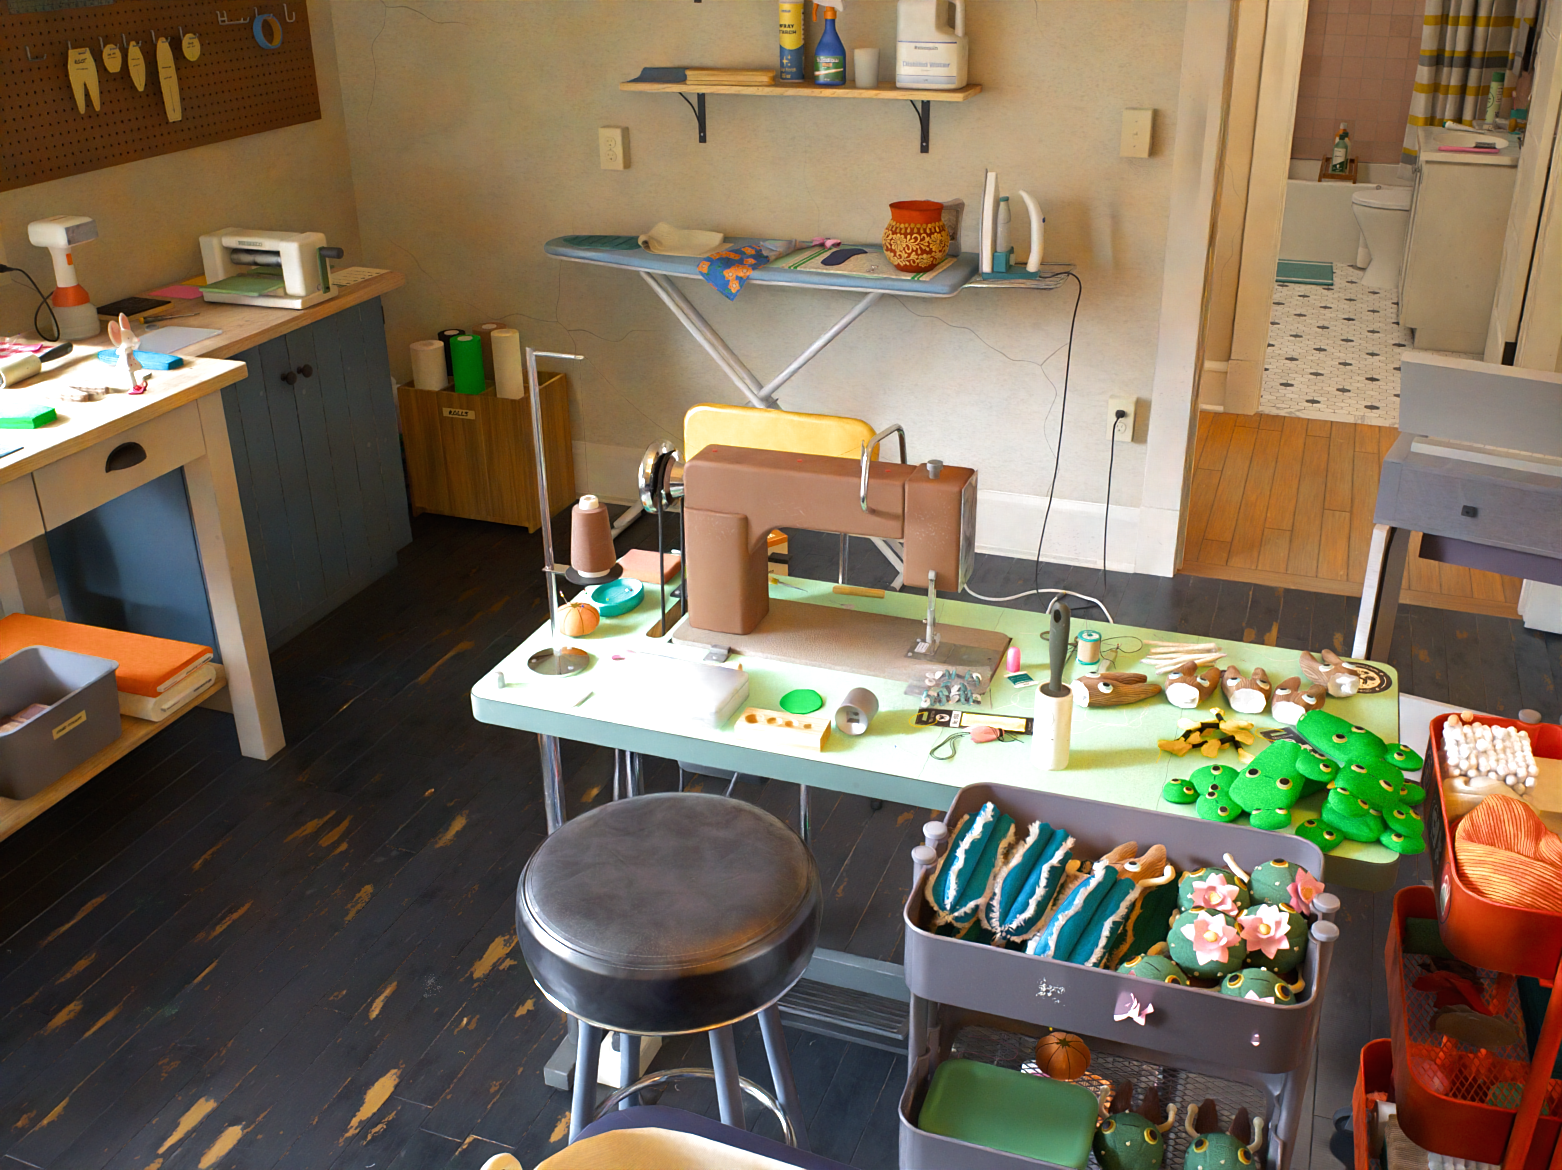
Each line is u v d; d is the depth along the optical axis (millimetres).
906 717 1957
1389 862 1649
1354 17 7703
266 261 3554
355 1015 2511
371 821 3044
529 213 4343
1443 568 4115
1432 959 1967
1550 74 4780
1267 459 4919
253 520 3509
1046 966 1479
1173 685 1964
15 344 3104
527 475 4341
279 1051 2430
